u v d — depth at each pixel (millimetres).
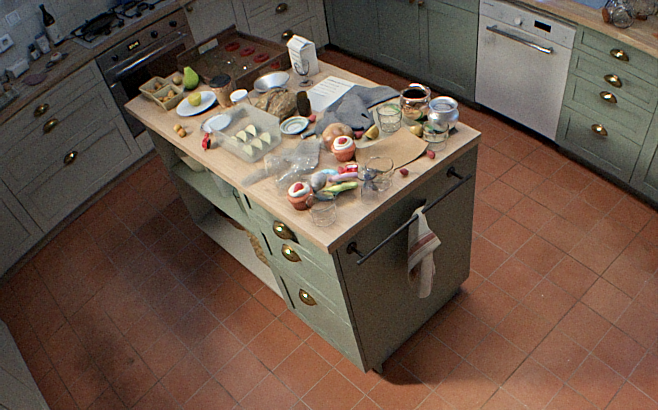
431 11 2447
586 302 2320
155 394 2104
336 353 2192
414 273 1722
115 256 2453
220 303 2305
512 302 2311
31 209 2247
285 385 2127
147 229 2530
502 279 2365
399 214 1502
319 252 1444
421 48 2722
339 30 3025
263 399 2099
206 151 1488
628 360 2195
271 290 2334
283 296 2073
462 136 1496
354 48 3080
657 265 2428
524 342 2224
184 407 2079
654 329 2267
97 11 2150
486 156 2741
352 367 2165
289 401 2097
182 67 1698
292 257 1567
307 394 2111
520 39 2200
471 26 2367
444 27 2492
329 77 1659
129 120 2413
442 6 2365
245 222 1867
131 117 2410
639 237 2504
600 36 1954
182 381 2131
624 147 2368
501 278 2368
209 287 2346
